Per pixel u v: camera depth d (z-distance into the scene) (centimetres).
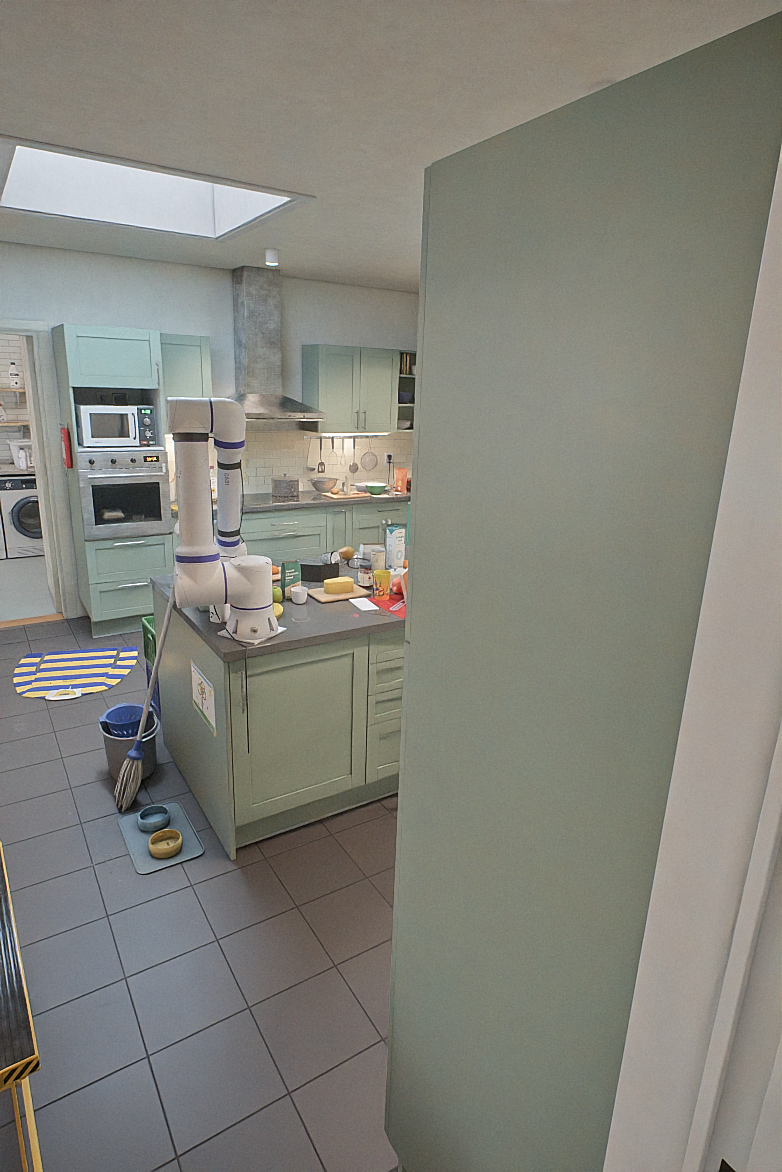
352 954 223.6
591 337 78.1
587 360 79.0
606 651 82.0
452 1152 130.1
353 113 215.7
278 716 260.6
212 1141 167.2
